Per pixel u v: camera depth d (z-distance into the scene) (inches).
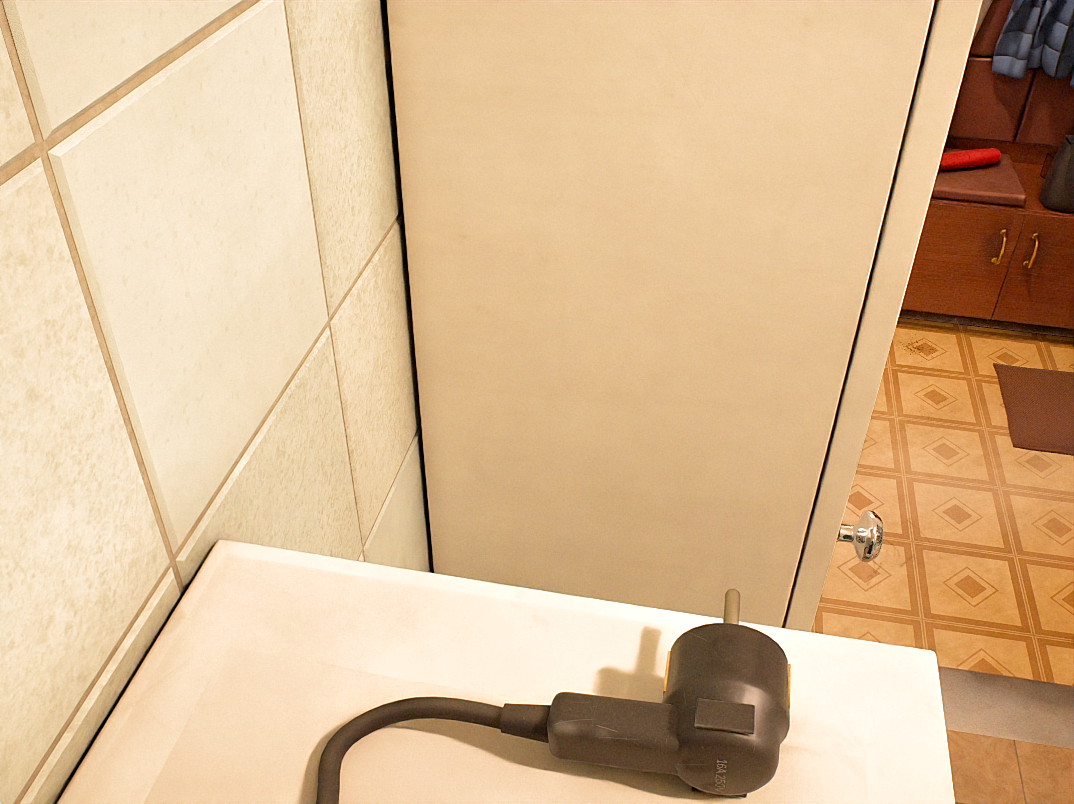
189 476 13.57
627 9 17.55
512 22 18.09
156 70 11.61
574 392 23.07
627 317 21.52
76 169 10.28
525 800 11.18
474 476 25.38
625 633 13.10
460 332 22.66
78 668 11.46
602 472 24.42
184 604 13.41
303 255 16.47
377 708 11.69
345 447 19.76
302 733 11.87
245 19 13.45
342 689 12.37
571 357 22.48
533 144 19.49
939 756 11.66
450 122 19.55
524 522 26.04
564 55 18.28
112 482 11.71
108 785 11.28
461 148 19.85
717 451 23.30
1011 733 79.32
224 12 12.86
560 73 18.51
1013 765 77.25
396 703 11.68
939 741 11.82
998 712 80.90
